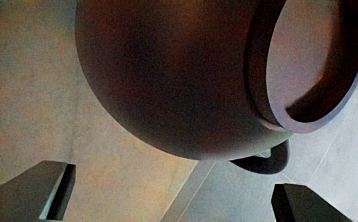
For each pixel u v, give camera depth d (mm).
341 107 156
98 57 137
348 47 159
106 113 208
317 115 151
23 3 171
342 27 154
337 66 159
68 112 196
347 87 156
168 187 246
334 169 2232
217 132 139
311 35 144
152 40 126
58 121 194
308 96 152
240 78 128
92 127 206
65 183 114
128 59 130
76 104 197
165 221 1566
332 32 151
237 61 126
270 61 124
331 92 158
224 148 147
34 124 187
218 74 128
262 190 1883
